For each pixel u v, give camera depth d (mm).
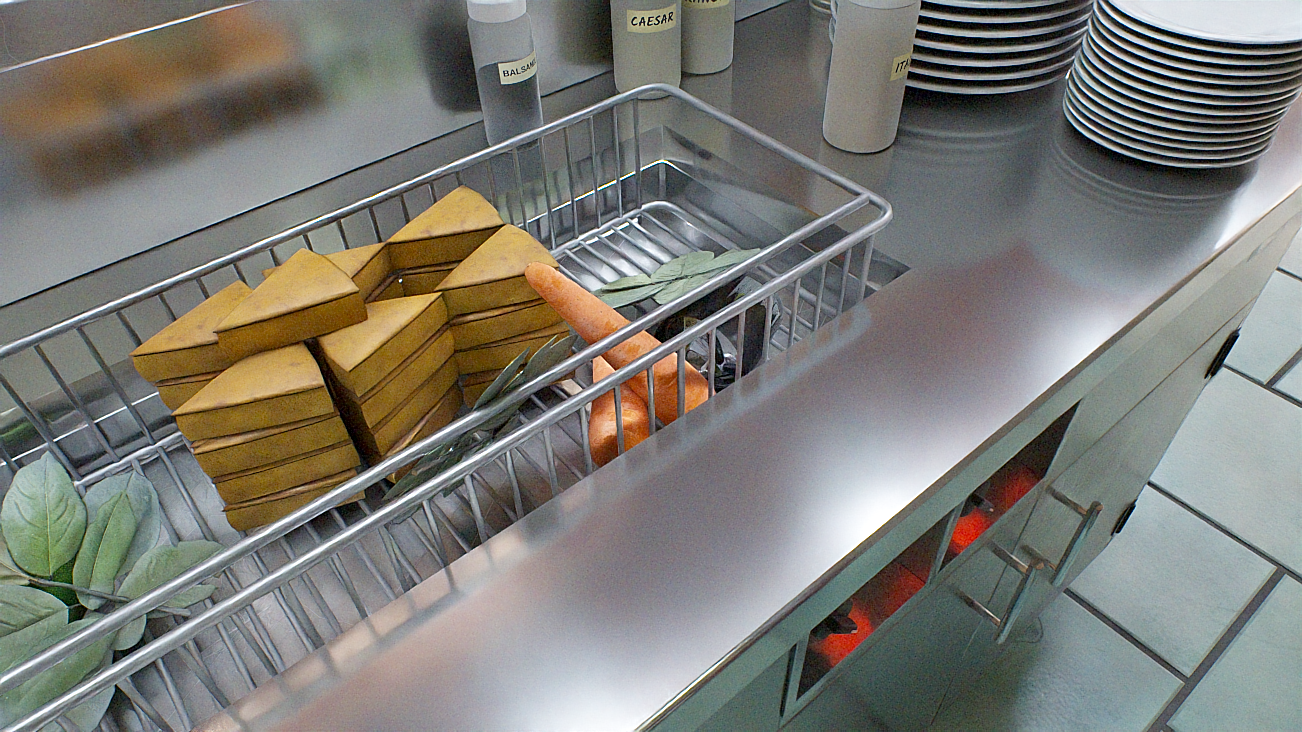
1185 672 1421
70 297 717
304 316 585
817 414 607
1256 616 1488
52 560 545
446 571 523
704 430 599
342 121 811
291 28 737
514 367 536
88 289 724
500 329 680
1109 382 771
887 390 622
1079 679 1415
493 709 462
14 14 592
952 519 661
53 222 699
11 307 709
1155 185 800
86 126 678
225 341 573
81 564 557
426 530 660
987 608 991
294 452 605
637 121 851
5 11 588
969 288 701
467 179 831
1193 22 761
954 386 624
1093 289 697
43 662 424
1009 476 799
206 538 638
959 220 767
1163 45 751
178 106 713
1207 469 1714
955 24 886
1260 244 876
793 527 540
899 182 812
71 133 674
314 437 602
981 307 684
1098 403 788
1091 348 648
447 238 693
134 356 600
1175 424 1169
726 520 545
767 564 522
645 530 541
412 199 809
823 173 722
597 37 948
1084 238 745
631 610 502
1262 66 741
